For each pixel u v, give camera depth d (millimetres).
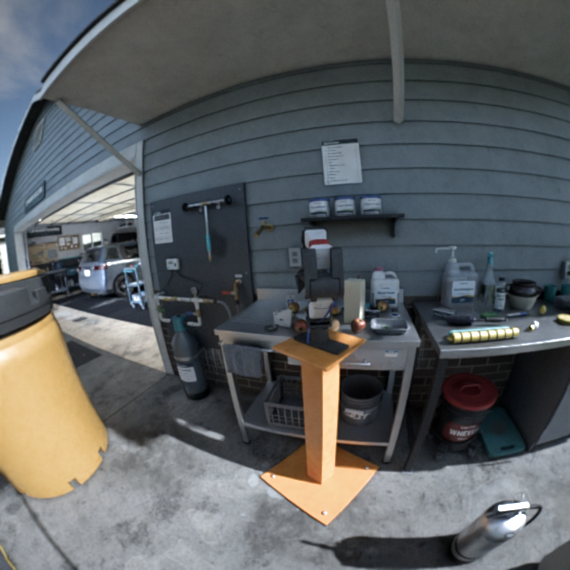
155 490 788
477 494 590
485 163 1006
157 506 687
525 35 410
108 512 548
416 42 809
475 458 820
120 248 5243
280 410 1307
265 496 841
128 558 325
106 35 541
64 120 2064
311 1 599
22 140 2576
